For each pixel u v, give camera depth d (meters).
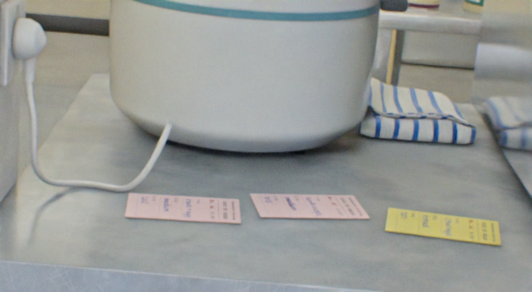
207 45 1.354
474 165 1.490
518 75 1.422
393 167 1.453
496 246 1.208
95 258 1.091
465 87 6.022
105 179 1.318
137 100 1.428
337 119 1.435
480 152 1.551
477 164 1.495
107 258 1.093
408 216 1.271
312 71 1.382
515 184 1.424
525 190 1.404
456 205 1.328
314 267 1.113
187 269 1.083
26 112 4.886
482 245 1.208
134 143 1.464
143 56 1.403
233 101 1.371
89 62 5.890
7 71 1.150
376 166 1.451
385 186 1.375
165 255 1.112
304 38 1.362
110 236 1.149
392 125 1.563
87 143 1.448
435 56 6.443
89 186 1.284
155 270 1.075
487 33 1.642
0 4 1.135
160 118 1.408
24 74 1.187
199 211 1.233
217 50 1.352
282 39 1.352
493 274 1.132
